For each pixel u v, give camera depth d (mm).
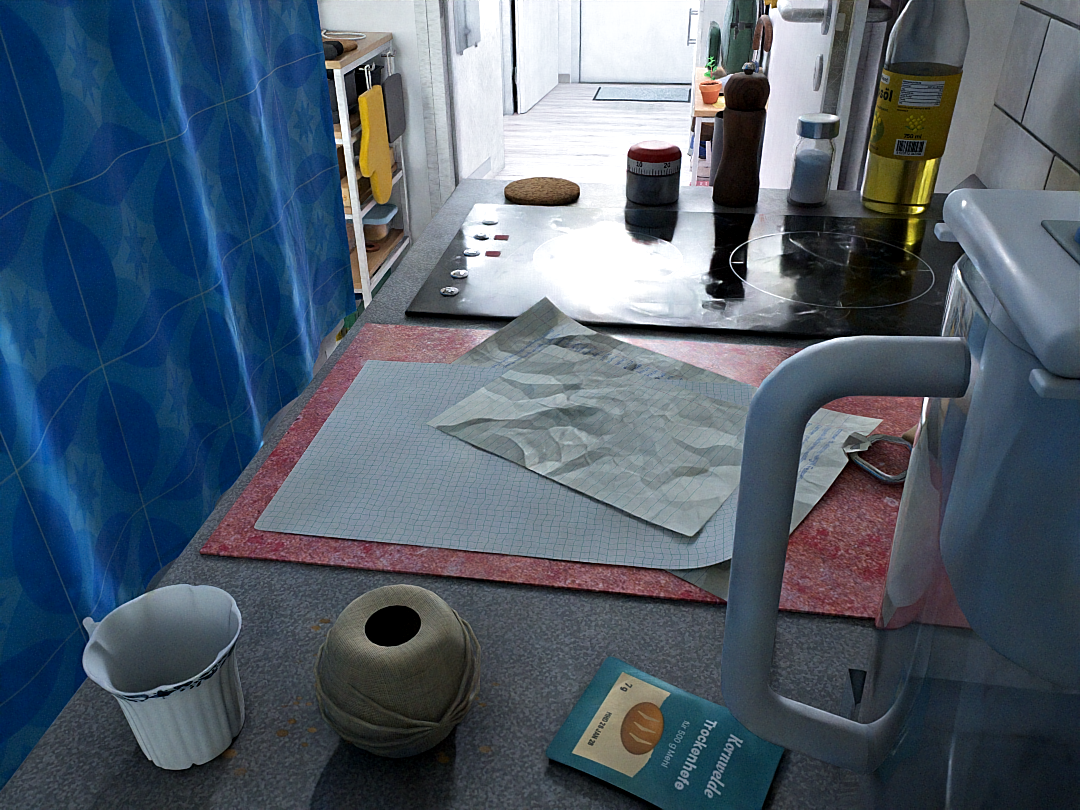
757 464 258
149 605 393
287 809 367
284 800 370
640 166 985
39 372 522
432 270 841
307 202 935
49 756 391
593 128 4856
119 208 582
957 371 233
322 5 2157
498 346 706
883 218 943
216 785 377
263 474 566
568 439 592
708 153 3448
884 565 485
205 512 711
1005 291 210
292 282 864
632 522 517
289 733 399
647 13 5584
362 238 2037
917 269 825
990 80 1006
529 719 403
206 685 363
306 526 519
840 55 1246
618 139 4655
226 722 384
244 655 438
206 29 693
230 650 367
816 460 565
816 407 246
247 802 370
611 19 5634
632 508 527
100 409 594
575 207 990
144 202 622
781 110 1781
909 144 920
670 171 986
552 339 719
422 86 2208
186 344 687
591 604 465
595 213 972
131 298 596
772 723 313
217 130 724
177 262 660
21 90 498
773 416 249
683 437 590
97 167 554
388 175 2105
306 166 923
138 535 650
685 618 455
